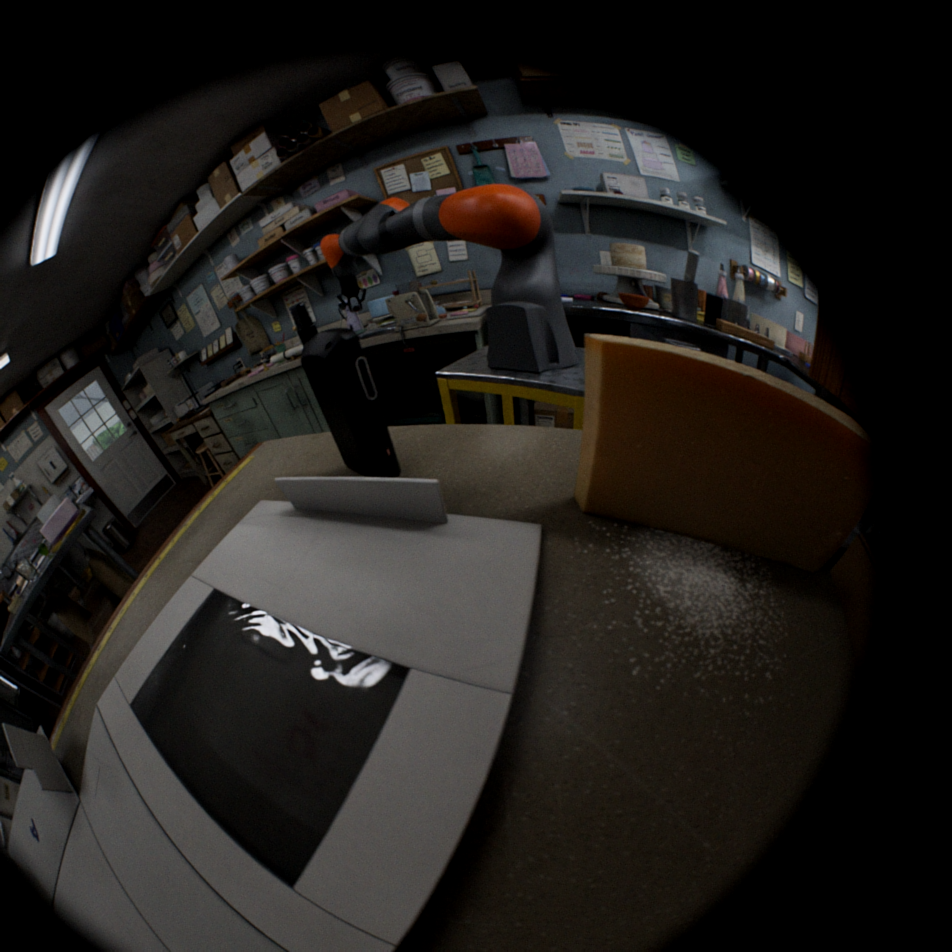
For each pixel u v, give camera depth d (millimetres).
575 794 67
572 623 113
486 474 197
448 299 1219
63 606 1007
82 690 165
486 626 118
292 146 456
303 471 278
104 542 902
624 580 116
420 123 374
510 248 376
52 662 641
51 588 1052
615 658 95
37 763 72
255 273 1344
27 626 1455
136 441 2749
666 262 504
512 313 439
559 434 207
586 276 811
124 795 79
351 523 195
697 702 65
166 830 66
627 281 573
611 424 105
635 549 123
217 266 1340
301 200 888
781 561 67
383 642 126
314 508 217
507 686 97
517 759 85
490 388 571
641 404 89
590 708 87
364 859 60
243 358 2031
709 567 96
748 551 85
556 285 404
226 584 183
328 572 167
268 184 694
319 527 202
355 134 430
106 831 66
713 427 70
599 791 64
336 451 286
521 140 340
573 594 122
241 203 804
